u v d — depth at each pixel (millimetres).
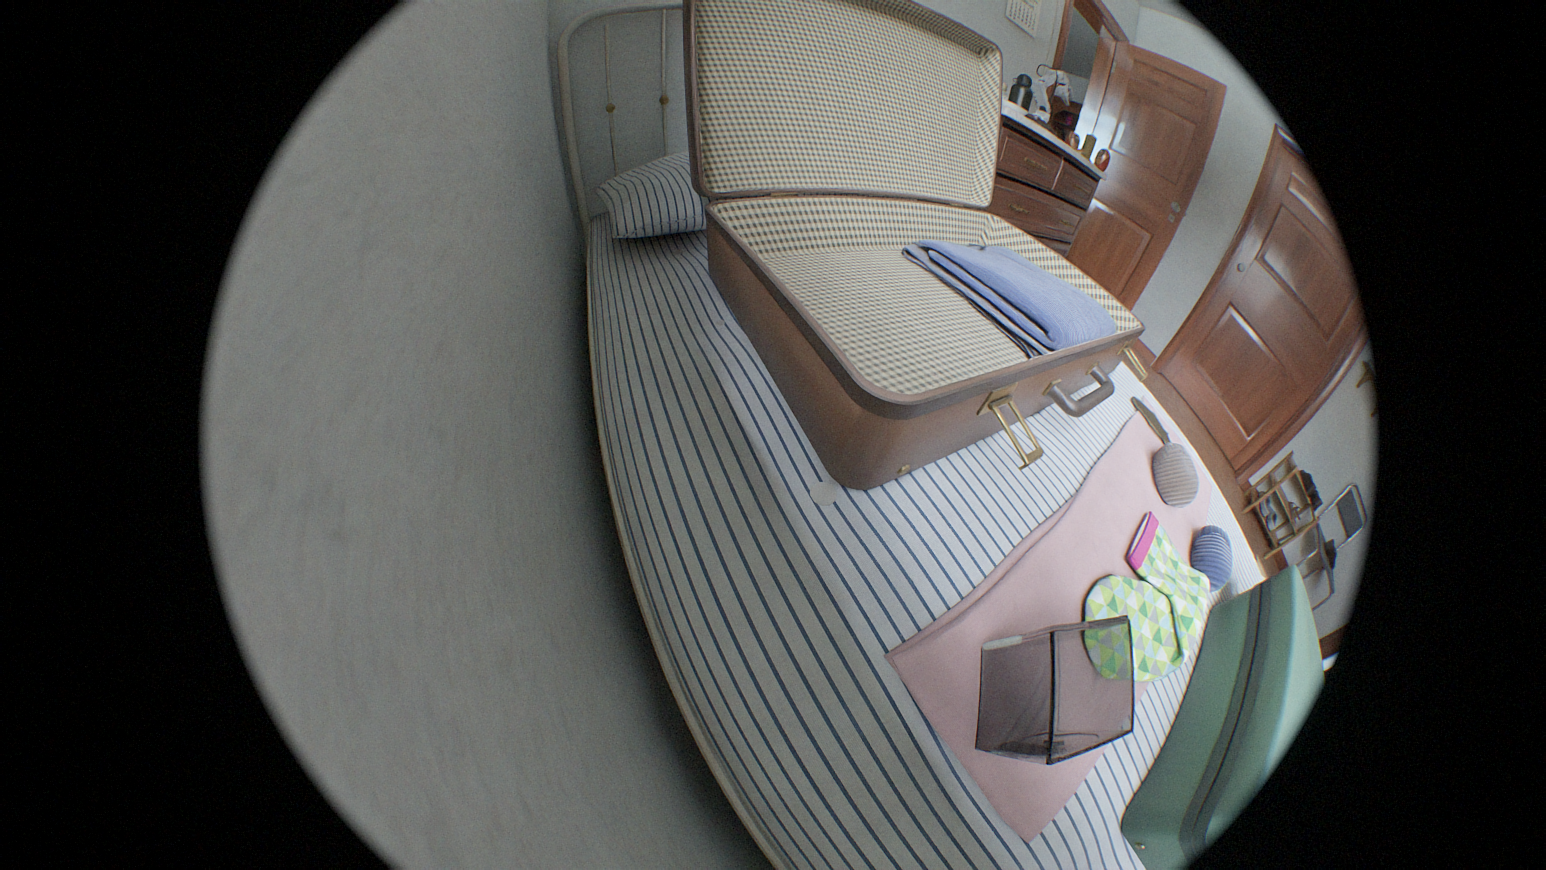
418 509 83
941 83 382
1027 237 507
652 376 328
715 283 431
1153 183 855
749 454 288
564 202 589
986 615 207
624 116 569
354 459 52
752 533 248
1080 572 225
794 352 260
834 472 261
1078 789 108
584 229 734
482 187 164
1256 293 605
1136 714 136
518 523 169
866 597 222
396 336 81
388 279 72
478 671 78
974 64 354
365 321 60
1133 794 82
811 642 201
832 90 362
